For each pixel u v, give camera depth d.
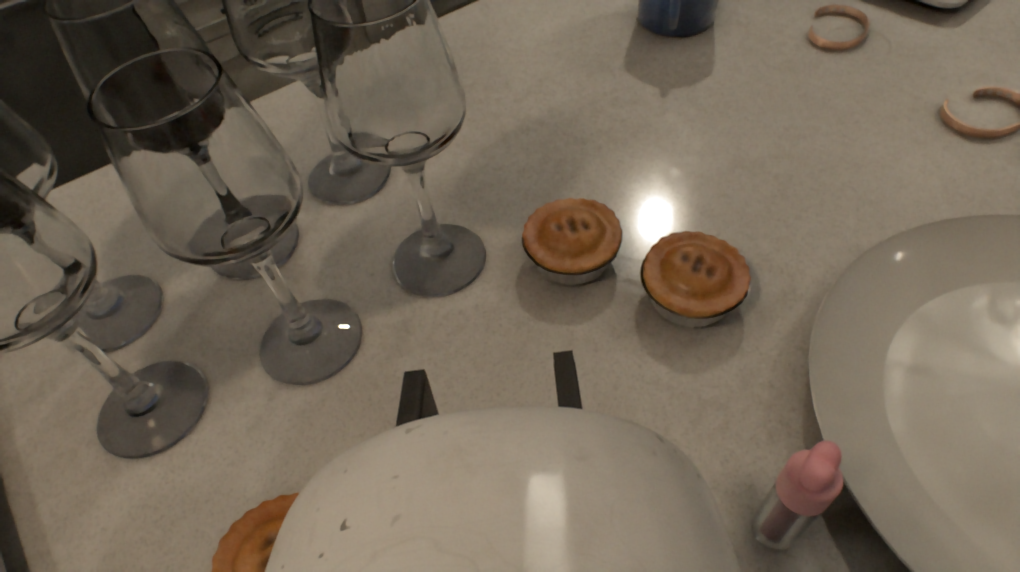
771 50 0.609
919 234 0.430
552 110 0.579
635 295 0.445
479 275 0.468
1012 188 0.479
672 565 0.080
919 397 0.376
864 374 0.381
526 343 0.428
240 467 0.390
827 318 0.396
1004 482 0.343
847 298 0.406
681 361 0.411
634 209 0.496
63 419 0.420
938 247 0.427
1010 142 0.509
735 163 0.518
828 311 0.398
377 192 0.531
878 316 0.404
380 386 0.417
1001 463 0.349
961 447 0.356
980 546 0.323
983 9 0.623
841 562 0.331
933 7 0.632
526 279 0.462
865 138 0.524
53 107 1.489
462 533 0.080
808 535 0.340
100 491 0.387
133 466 0.396
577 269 0.429
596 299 0.446
